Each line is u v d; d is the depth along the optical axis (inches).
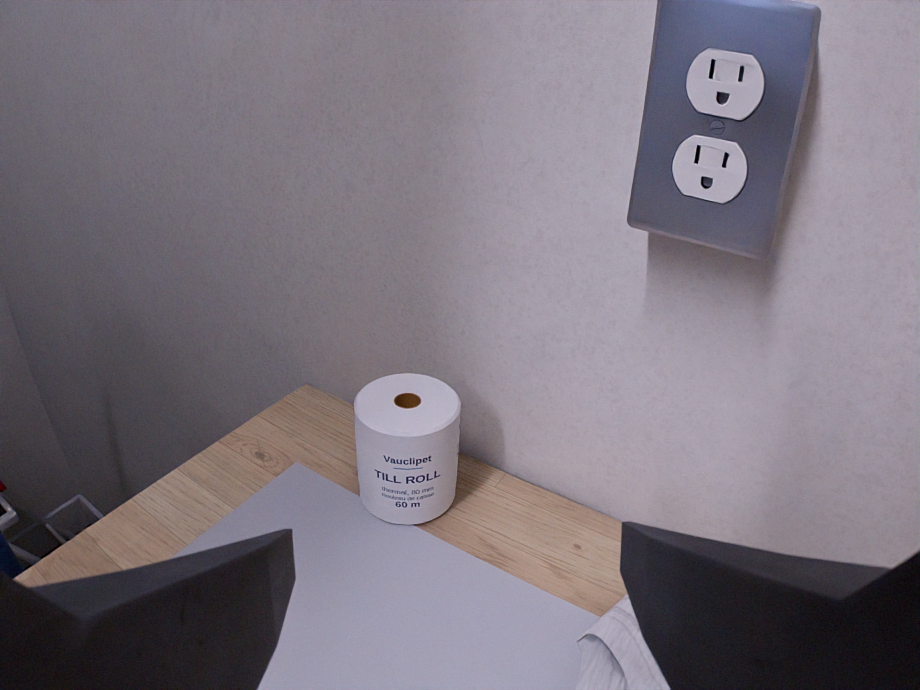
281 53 15.47
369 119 14.86
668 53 9.08
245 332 22.26
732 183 9.40
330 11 14.01
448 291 15.88
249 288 20.89
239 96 17.09
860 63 8.55
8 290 40.16
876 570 2.19
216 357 24.38
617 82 11.16
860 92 8.76
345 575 13.48
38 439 47.40
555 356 14.87
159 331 26.56
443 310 16.26
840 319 10.63
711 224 9.95
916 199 8.93
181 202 21.14
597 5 10.66
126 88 20.29
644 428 14.30
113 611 2.02
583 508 15.77
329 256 17.85
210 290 22.45
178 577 2.56
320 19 14.28
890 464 11.08
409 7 12.83
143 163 21.60
